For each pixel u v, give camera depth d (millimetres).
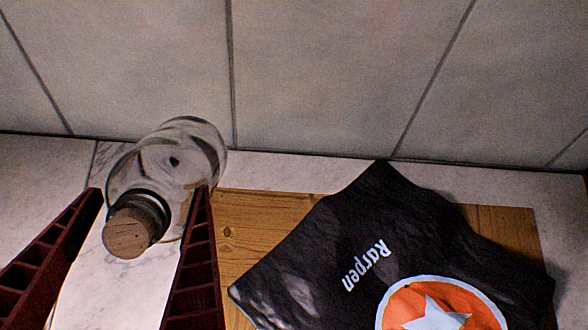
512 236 599
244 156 621
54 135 616
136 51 474
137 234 159
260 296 535
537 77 488
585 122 553
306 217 578
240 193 596
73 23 444
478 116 550
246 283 542
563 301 567
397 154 629
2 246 543
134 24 443
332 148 621
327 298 528
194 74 502
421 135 588
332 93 522
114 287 533
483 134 582
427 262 571
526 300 525
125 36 457
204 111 559
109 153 607
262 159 621
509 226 605
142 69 498
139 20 438
